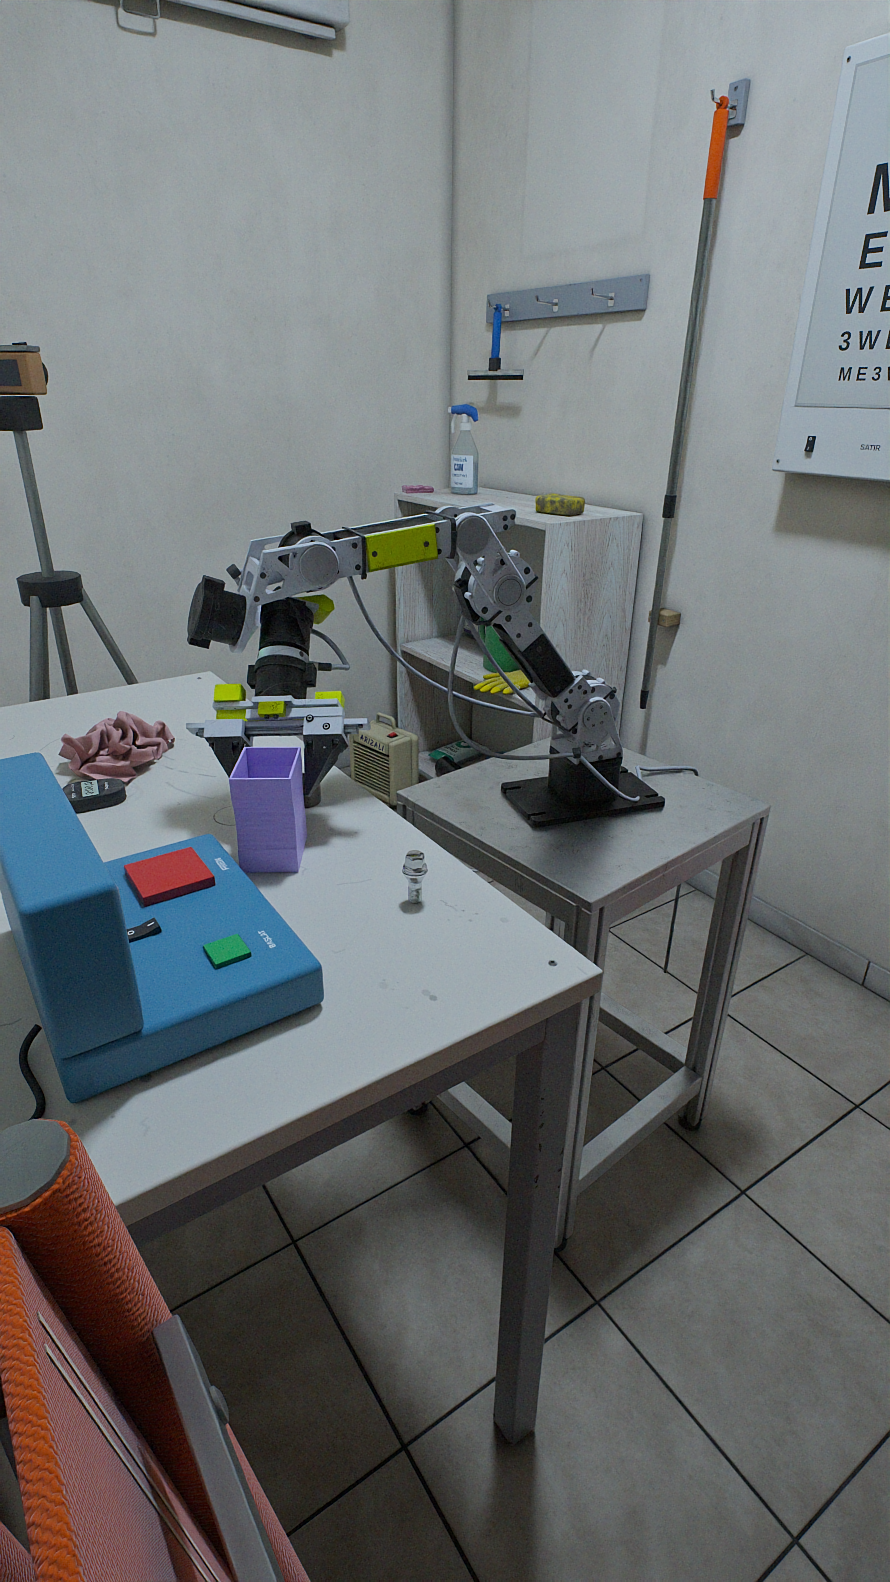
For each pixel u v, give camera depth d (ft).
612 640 6.972
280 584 8.147
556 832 3.671
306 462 7.835
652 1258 4.124
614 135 6.047
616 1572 3.029
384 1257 4.118
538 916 6.775
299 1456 3.350
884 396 4.704
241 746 2.923
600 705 3.626
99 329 6.508
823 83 4.791
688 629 6.572
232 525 7.667
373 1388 3.585
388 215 7.411
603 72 5.997
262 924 2.299
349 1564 3.045
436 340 8.106
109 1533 0.524
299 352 7.423
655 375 6.253
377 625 8.944
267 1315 3.857
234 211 6.724
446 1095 4.523
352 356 7.703
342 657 3.110
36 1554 0.443
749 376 5.616
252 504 7.698
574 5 6.065
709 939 4.290
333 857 2.913
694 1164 4.622
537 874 3.381
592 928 3.241
